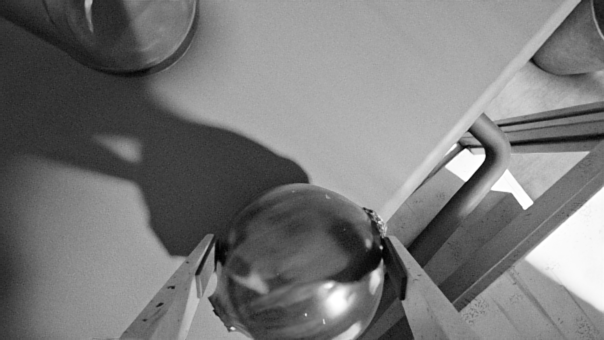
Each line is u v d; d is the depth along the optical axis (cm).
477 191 24.4
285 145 21.6
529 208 34.1
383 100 22.0
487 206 56.6
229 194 21.3
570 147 44.2
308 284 13.9
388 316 54.2
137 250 21.0
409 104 22.1
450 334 9.9
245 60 21.3
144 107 20.9
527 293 29.1
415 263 14.0
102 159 20.7
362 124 21.9
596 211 29.4
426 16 22.1
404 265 13.9
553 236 29.2
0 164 20.3
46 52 20.4
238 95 21.3
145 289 21.0
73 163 20.6
